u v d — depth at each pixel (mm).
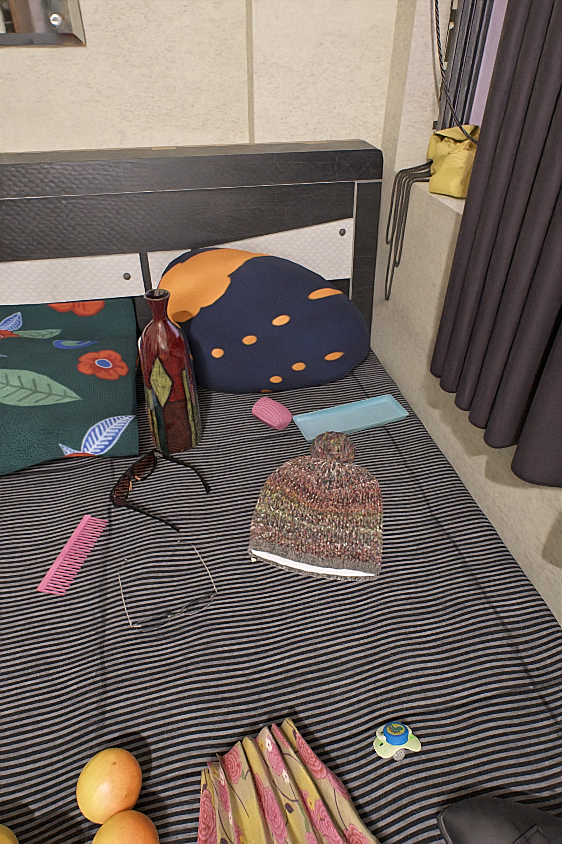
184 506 1034
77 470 1112
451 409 1279
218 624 839
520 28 681
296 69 1331
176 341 1007
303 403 1302
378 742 691
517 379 776
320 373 1295
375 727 721
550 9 628
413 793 661
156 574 911
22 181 1218
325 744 704
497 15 1250
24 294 1341
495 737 712
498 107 737
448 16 1231
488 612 858
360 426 1199
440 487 1079
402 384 1545
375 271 1639
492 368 828
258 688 761
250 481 1089
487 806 613
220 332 1214
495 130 754
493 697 753
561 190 639
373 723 725
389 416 1253
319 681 769
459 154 1212
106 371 1200
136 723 723
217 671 780
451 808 620
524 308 735
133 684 764
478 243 813
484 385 853
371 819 640
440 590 890
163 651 803
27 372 1147
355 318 1299
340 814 611
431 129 1377
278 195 1365
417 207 1320
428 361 1366
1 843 569
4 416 1061
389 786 667
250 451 1162
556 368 688
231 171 1298
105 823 587
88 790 604
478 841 587
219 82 1392
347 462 1055
